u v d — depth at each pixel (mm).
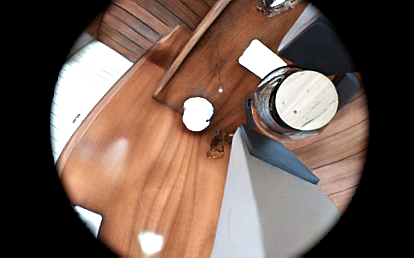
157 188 390
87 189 279
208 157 562
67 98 810
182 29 966
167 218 368
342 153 363
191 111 455
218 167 585
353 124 368
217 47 360
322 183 371
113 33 1110
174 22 1032
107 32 1101
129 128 414
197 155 541
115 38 1147
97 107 375
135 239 294
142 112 468
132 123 427
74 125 788
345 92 333
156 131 472
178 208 401
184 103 526
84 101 889
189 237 379
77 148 300
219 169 584
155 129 472
